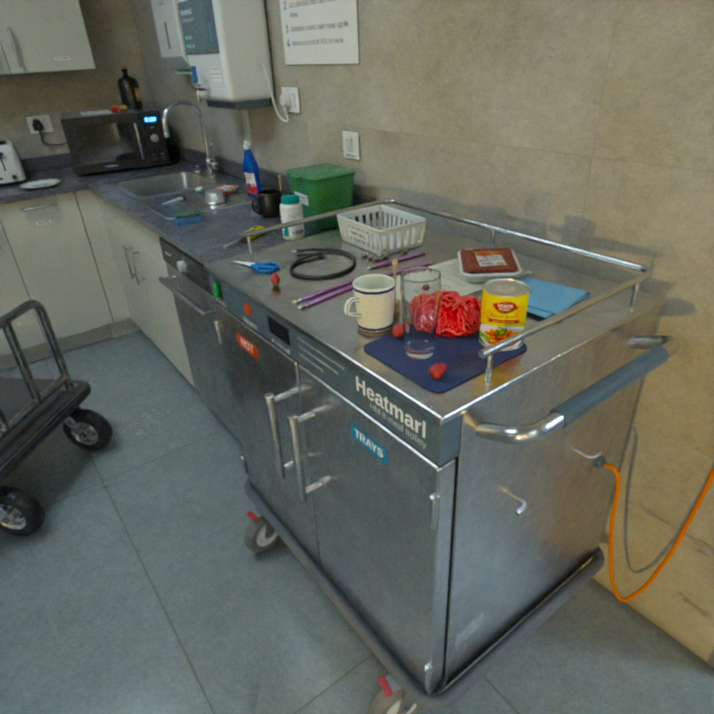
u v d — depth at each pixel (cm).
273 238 178.0
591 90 115.2
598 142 117.7
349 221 142.5
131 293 292.1
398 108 163.6
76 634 155.9
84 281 294.2
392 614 116.6
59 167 315.0
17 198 258.1
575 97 118.5
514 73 128.5
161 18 249.6
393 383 85.6
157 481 210.4
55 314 291.8
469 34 134.9
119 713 136.5
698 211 106.3
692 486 126.9
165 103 316.8
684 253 111.0
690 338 115.8
